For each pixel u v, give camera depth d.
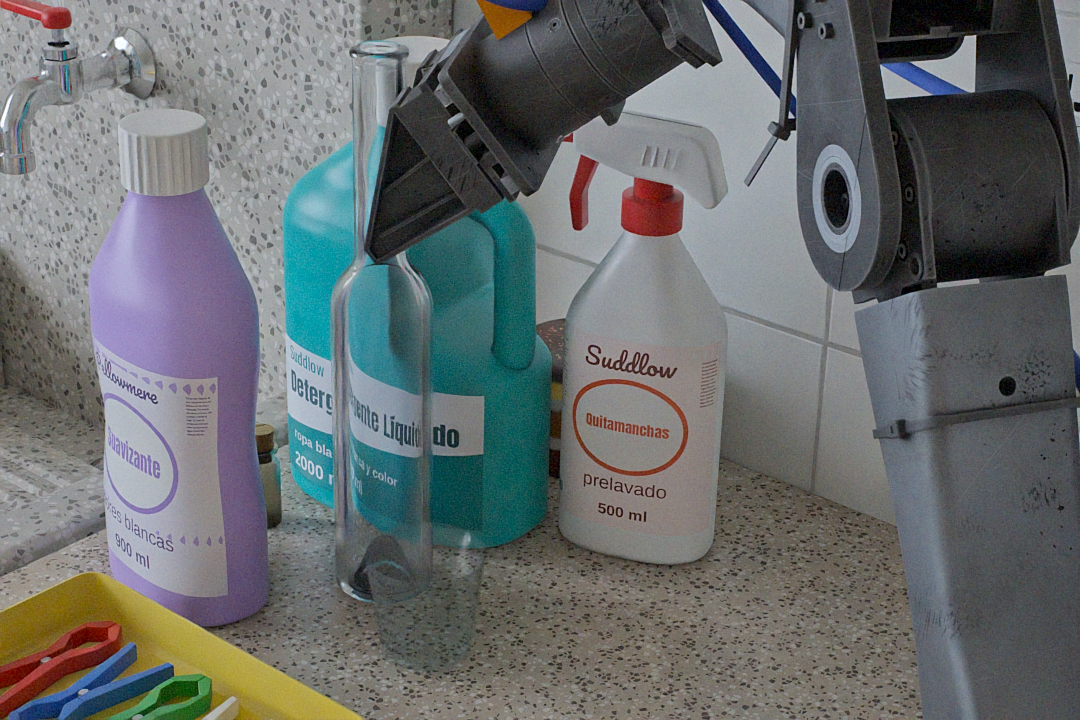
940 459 0.664
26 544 1.157
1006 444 0.669
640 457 1.121
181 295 1.001
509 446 1.133
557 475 1.241
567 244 1.307
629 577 1.137
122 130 0.995
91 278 1.048
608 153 1.073
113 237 1.026
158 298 1.004
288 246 1.152
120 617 1.066
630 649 1.070
